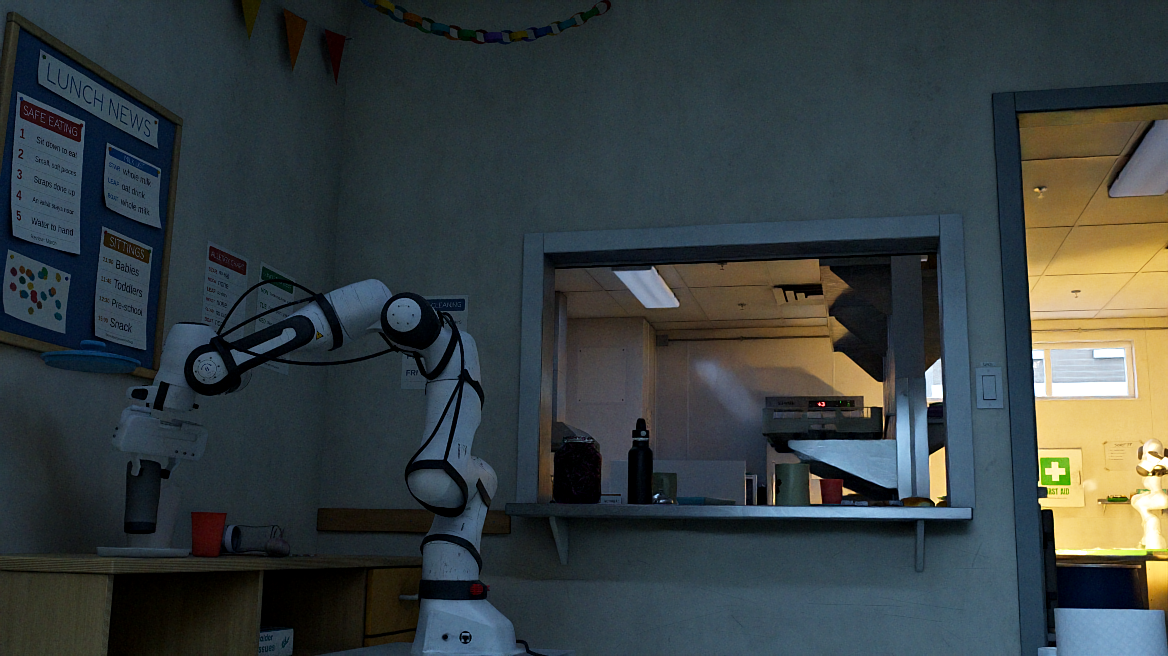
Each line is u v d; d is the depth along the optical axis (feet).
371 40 12.514
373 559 9.389
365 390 11.724
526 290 11.473
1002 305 10.408
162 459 8.990
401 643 7.825
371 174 12.192
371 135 12.284
